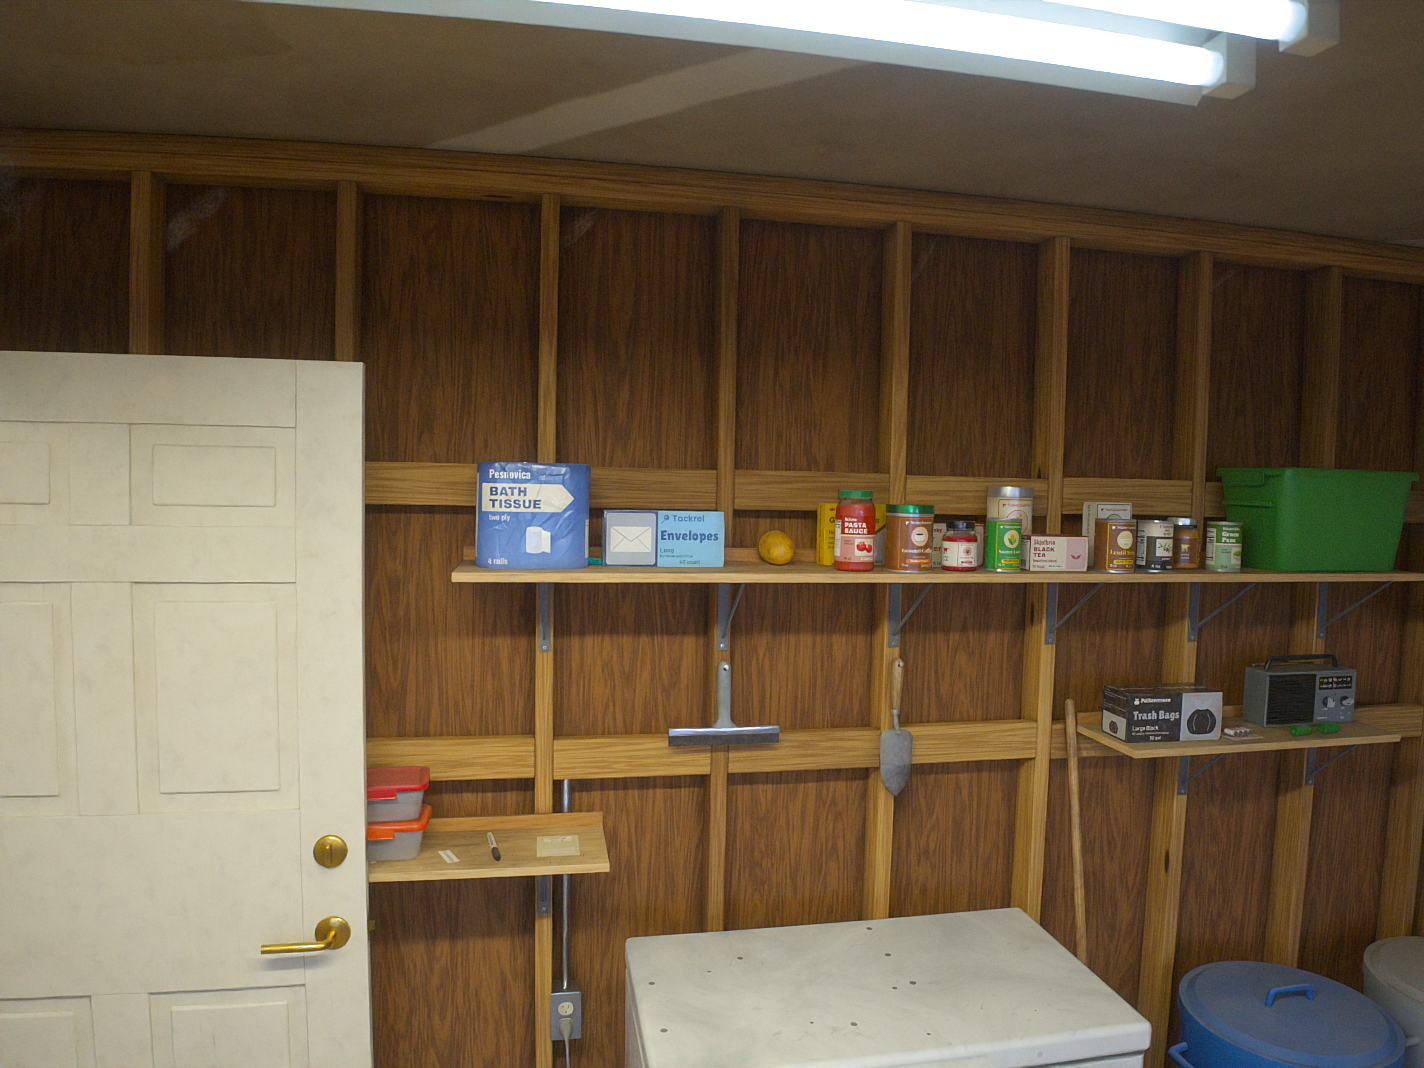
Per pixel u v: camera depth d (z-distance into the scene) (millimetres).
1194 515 2293
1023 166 1929
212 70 1512
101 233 1867
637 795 2156
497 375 2040
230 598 1628
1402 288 2485
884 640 2159
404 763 1965
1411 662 2520
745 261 2130
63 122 1726
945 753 2202
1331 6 620
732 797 2201
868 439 2211
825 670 2226
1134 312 2327
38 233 1843
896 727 2121
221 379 1593
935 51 717
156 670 1601
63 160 1765
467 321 2021
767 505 2083
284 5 1299
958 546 1920
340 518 1652
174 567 1594
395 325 1993
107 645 1576
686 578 1772
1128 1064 1627
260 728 1646
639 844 2164
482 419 2040
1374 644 2535
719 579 1784
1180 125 1669
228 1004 1663
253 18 1336
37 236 1843
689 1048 1548
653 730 2154
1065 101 1590
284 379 1617
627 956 1881
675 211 2073
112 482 1563
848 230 2172
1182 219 2239
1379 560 2121
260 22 1349
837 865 2262
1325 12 619
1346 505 2078
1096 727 2228
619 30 680
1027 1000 1709
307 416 1629
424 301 2001
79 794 1579
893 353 2120
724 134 1801
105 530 1565
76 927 1588
